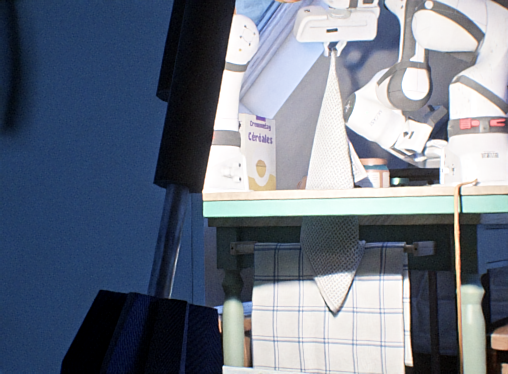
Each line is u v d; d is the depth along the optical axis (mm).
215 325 365
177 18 494
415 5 1971
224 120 1907
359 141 4256
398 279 2035
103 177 572
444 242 2104
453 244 2071
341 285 2055
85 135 558
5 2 506
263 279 2222
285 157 3813
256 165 2464
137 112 605
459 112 1766
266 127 2529
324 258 2094
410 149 2017
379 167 2553
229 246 2384
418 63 1956
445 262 2102
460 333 1579
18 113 511
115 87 586
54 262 531
